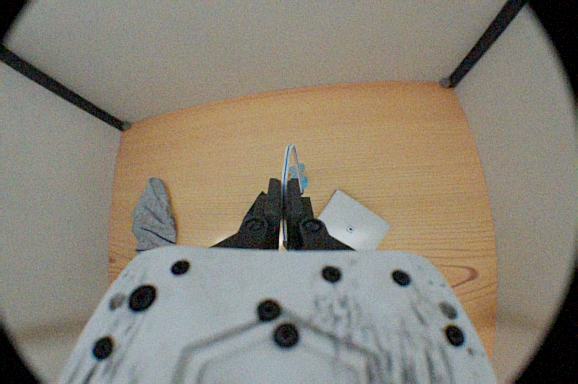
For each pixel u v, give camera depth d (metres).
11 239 0.268
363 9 0.331
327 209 0.468
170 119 0.669
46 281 0.343
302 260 0.050
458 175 0.467
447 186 0.467
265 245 0.088
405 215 0.473
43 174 0.382
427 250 0.442
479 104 0.425
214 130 0.623
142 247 0.548
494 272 0.383
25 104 0.310
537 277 0.242
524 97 0.267
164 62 0.446
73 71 0.379
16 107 0.284
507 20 0.230
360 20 0.360
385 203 0.490
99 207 0.584
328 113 0.572
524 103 0.271
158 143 0.653
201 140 0.622
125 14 0.285
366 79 0.566
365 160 0.524
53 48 0.285
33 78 0.314
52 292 0.351
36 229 0.346
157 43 0.382
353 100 0.569
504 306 0.327
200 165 0.602
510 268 0.333
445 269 0.420
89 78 0.425
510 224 0.349
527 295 0.260
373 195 0.500
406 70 0.508
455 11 0.281
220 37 0.400
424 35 0.371
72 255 0.449
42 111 0.367
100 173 0.599
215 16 0.343
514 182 0.336
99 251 0.556
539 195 0.260
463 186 0.457
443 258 0.428
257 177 0.562
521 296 0.278
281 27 0.387
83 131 0.525
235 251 0.053
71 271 0.432
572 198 0.172
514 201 0.338
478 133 0.452
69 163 0.473
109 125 0.641
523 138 0.294
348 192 0.513
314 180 0.534
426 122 0.516
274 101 0.611
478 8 0.251
